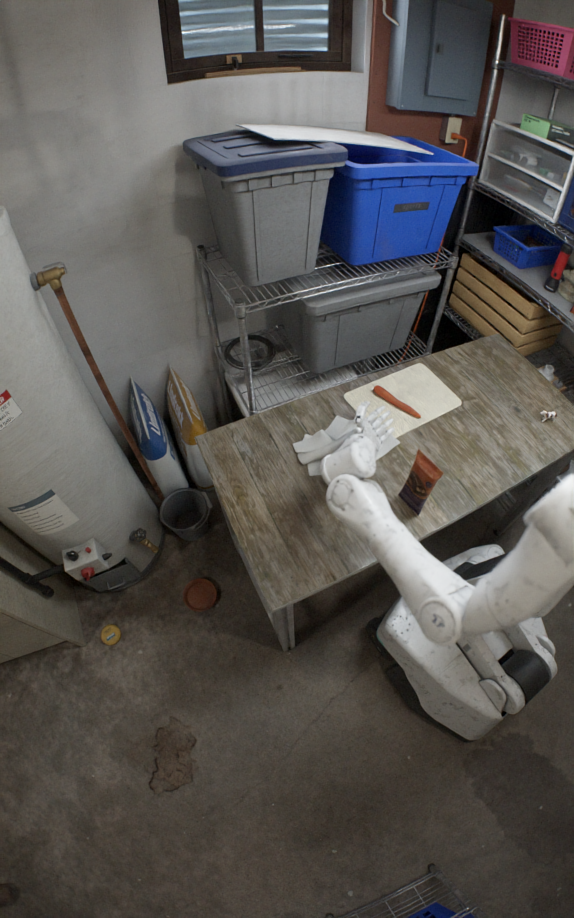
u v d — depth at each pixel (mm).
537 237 1657
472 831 1088
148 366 1663
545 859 960
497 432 1137
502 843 1039
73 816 1111
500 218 1744
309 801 1205
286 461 1084
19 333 749
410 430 1139
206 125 998
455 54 892
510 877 942
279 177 855
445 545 1783
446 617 590
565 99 1086
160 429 1614
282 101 1014
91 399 1146
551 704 1347
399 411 1177
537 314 1455
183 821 1147
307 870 1043
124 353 1554
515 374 1282
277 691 1448
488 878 956
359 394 1215
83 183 979
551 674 1043
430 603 616
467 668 1141
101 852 1036
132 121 894
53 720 1334
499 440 1120
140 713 1383
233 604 1649
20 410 821
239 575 1721
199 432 1586
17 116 714
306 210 979
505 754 1254
